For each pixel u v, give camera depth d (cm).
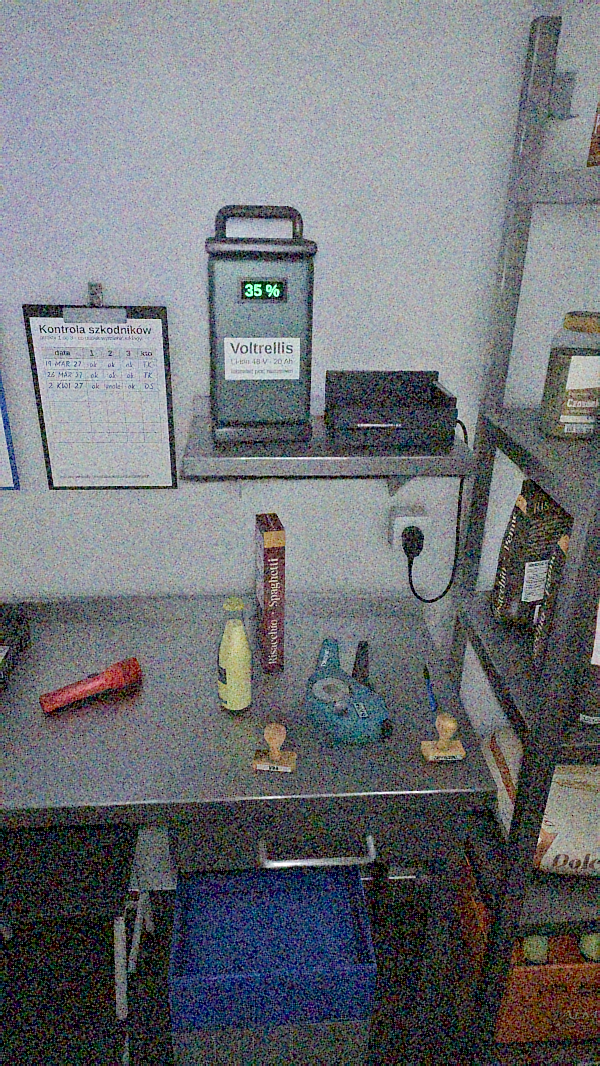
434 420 103.0
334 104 101.9
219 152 103.6
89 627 133.0
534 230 111.2
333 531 131.9
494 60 101.0
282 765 98.4
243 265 93.7
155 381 115.1
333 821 99.2
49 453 119.2
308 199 107.1
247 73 99.6
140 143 102.4
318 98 101.5
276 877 159.9
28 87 98.6
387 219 109.0
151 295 111.5
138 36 96.9
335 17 97.5
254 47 98.3
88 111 100.3
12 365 114.8
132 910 172.7
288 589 136.8
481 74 101.6
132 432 118.6
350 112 102.5
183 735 106.0
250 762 101.0
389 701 114.3
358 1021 137.1
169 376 115.0
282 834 99.6
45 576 132.0
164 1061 145.1
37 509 126.0
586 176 82.9
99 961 163.9
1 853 137.6
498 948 117.5
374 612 137.9
